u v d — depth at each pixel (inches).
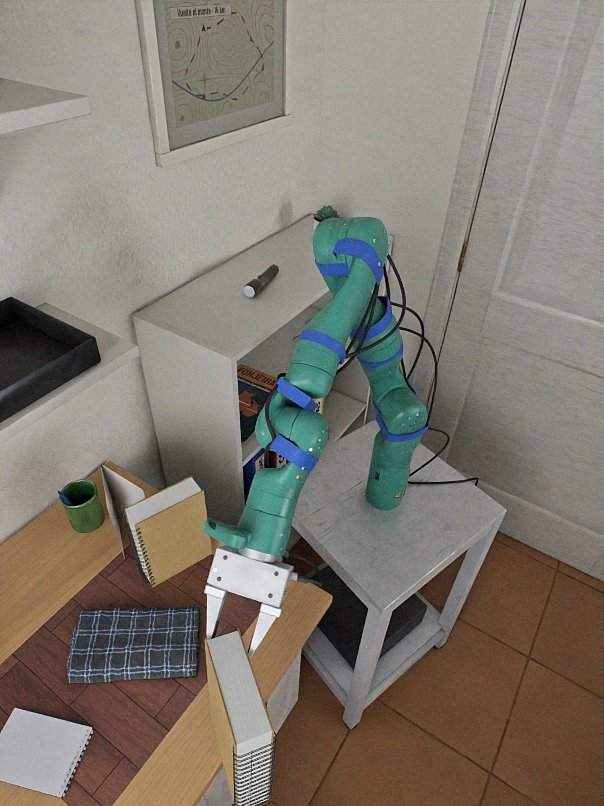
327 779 58.65
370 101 59.52
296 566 78.93
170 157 45.64
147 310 50.07
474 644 70.96
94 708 36.82
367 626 46.95
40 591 43.29
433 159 59.21
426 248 65.45
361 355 38.98
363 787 58.19
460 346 70.40
